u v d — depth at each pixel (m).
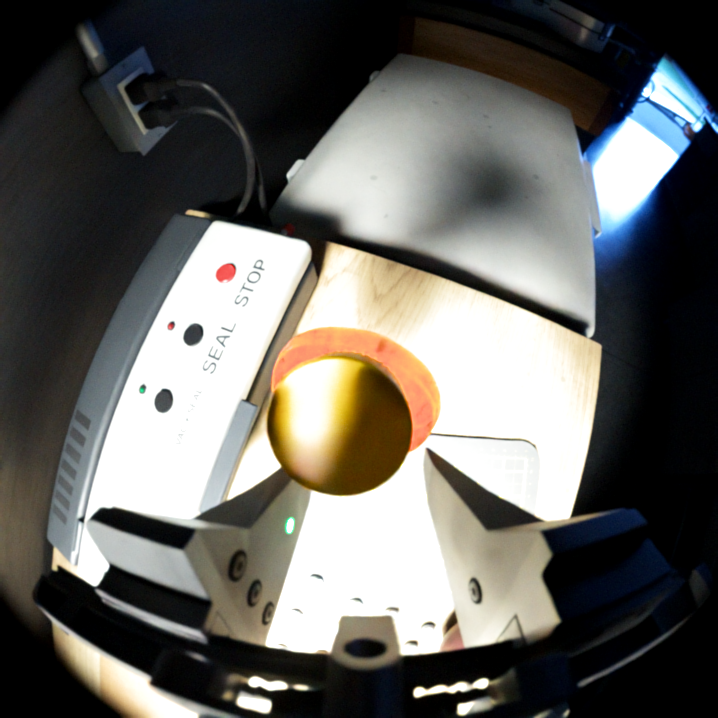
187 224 0.271
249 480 0.278
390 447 0.079
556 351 0.311
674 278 1.382
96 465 0.210
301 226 0.421
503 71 0.586
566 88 0.535
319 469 0.082
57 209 0.192
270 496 0.081
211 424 0.216
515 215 0.426
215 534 0.051
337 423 0.080
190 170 0.357
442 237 0.411
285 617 0.237
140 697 0.170
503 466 0.276
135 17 0.130
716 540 0.521
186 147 0.327
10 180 0.124
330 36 0.465
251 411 0.230
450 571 0.081
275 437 0.082
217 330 0.237
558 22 0.398
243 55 0.311
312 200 0.432
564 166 0.472
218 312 0.242
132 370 0.229
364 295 0.331
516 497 0.266
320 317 0.324
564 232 0.420
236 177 0.464
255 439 0.290
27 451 0.216
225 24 0.240
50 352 0.239
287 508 0.088
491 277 0.393
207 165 0.384
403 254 0.405
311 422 0.081
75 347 0.276
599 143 1.766
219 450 0.219
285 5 0.298
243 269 0.253
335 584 0.246
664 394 1.168
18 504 0.195
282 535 0.083
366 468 0.080
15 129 0.101
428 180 0.444
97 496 0.196
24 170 0.134
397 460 0.079
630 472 1.069
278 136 0.519
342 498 0.271
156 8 0.141
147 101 0.194
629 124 1.995
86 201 0.224
